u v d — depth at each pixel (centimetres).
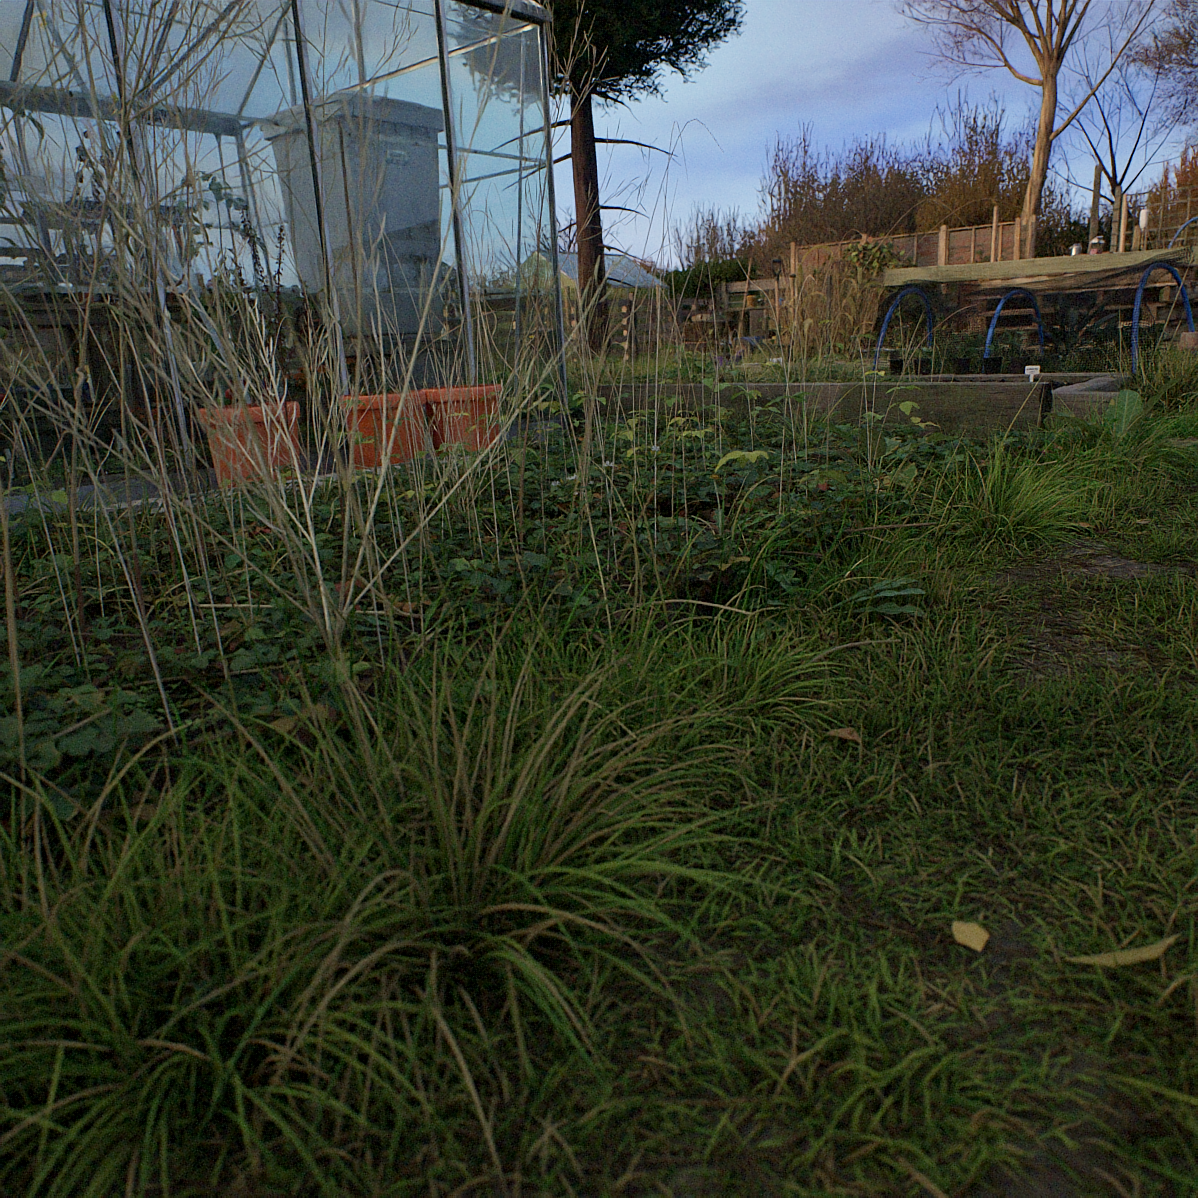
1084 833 85.4
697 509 212.2
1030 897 77.6
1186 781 93.7
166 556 186.9
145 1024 64.7
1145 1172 52.5
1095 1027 62.2
